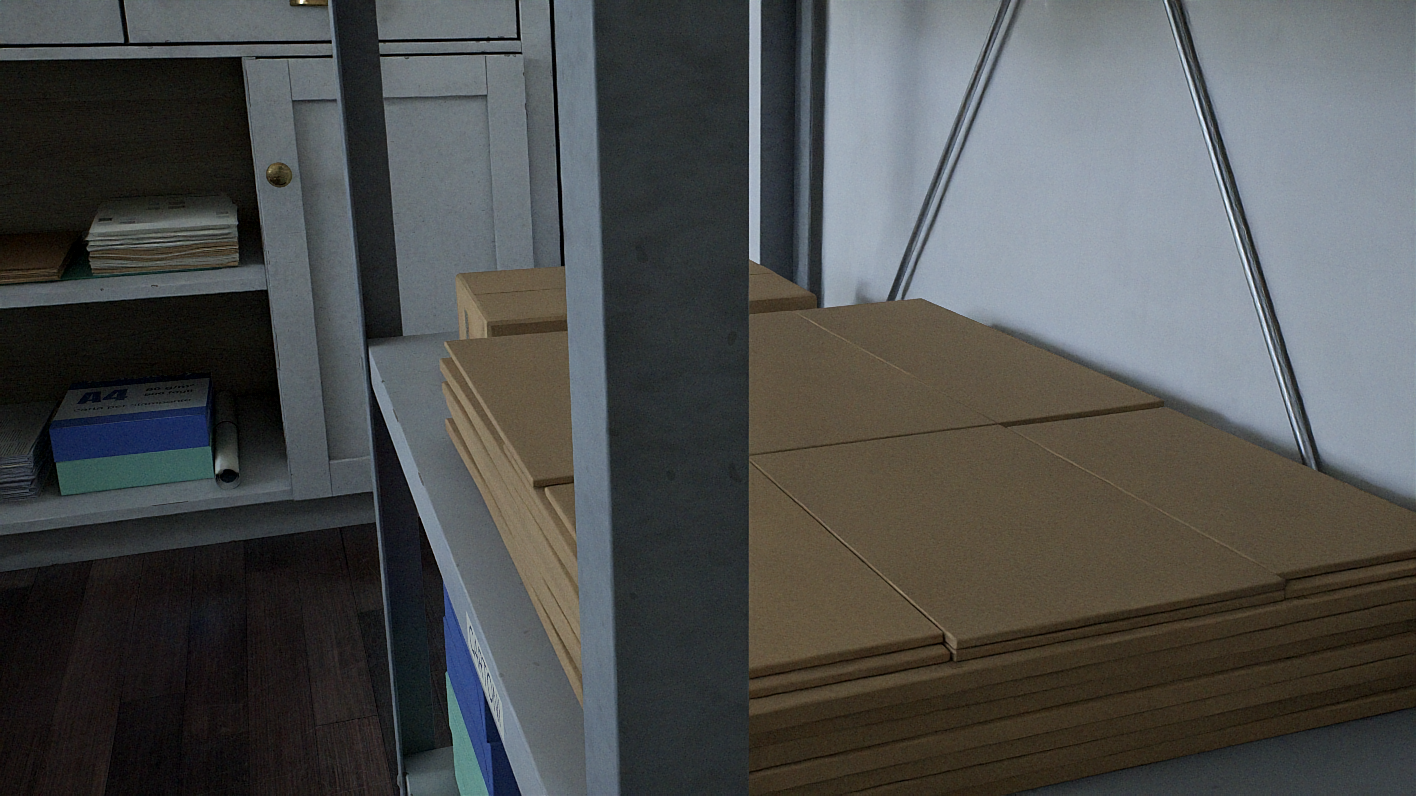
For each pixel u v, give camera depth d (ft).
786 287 3.125
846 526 1.662
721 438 0.987
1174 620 1.460
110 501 6.245
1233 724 1.539
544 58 6.213
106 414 6.443
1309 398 2.044
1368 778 1.485
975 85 2.817
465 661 3.205
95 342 7.573
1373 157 1.881
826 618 1.416
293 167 5.913
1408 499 1.887
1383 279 1.887
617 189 0.906
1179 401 2.337
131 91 7.273
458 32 6.050
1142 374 2.427
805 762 1.337
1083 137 2.522
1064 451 1.931
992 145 2.832
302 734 4.768
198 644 5.451
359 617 5.673
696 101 0.907
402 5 5.937
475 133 6.164
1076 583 1.494
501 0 6.074
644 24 0.880
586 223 0.942
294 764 4.581
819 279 3.789
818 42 3.624
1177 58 2.248
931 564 1.548
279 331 6.094
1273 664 1.526
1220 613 1.480
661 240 0.927
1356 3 1.882
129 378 7.689
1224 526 1.652
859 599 1.459
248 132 7.530
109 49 5.599
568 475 1.848
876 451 1.938
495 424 2.088
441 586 5.965
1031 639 1.399
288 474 6.578
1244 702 1.526
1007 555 1.571
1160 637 1.442
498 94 6.124
